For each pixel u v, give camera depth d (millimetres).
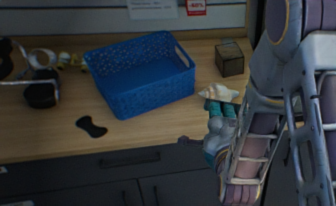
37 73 1280
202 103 1333
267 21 536
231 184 834
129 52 1331
